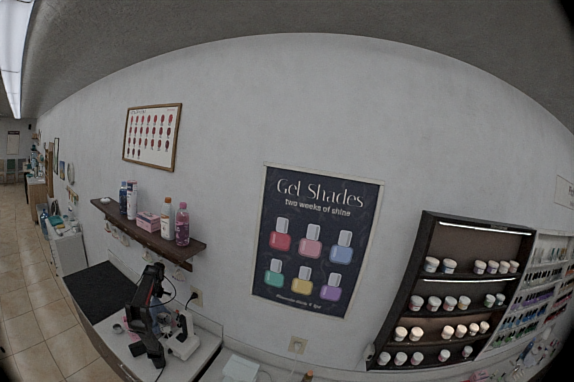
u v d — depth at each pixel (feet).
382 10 1.420
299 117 2.290
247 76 2.461
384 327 1.959
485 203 1.589
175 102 2.860
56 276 4.375
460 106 1.659
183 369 1.938
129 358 1.701
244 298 2.660
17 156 9.340
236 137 2.547
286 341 2.500
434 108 1.787
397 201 1.997
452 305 1.521
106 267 3.580
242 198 2.565
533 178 1.193
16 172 9.347
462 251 1.680
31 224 6.048
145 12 1.671
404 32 1.623
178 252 2.348
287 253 2.396
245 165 2.527
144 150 3.112
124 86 3.374
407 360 1.781
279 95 2.347
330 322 2.285
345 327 2.222
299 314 2.414
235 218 2.613
